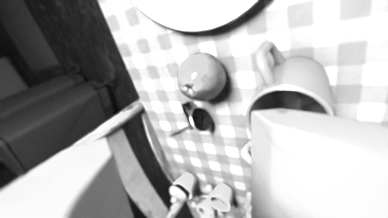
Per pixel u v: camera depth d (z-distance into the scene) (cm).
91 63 173.0
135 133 201.0
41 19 173.7
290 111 6.8
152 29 32.1
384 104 22.4
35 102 140.4
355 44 20.8
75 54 177.4
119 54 149.9
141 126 188.7
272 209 6.3
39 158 125.6
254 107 22.2
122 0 31.8
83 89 151.2
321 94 16.9
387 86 21.3
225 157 40.5
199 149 43.1
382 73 20.9
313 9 20.9
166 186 232.6
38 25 180.1
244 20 24.8
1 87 238.8
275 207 6.1
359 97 23.3
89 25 148.5
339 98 24.4
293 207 5.3
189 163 47.8
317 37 22.1
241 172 40.6
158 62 35.3
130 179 50.3
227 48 27.9
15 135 110.4
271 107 26.1
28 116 121.9
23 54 226.7
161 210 58.3
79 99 141.8
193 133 41.2
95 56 165.1
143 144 205.2
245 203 42.9
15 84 250.5
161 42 32.7
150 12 28.3
